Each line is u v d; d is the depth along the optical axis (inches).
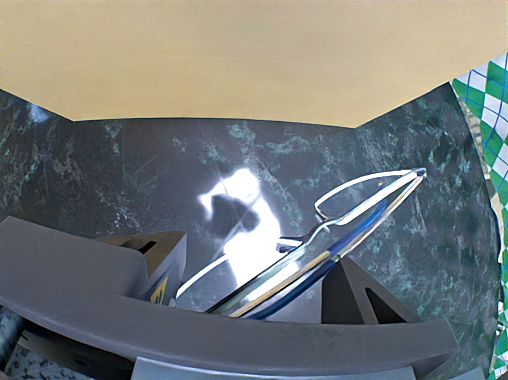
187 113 11.38
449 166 12.88
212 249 12.30
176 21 4.53
